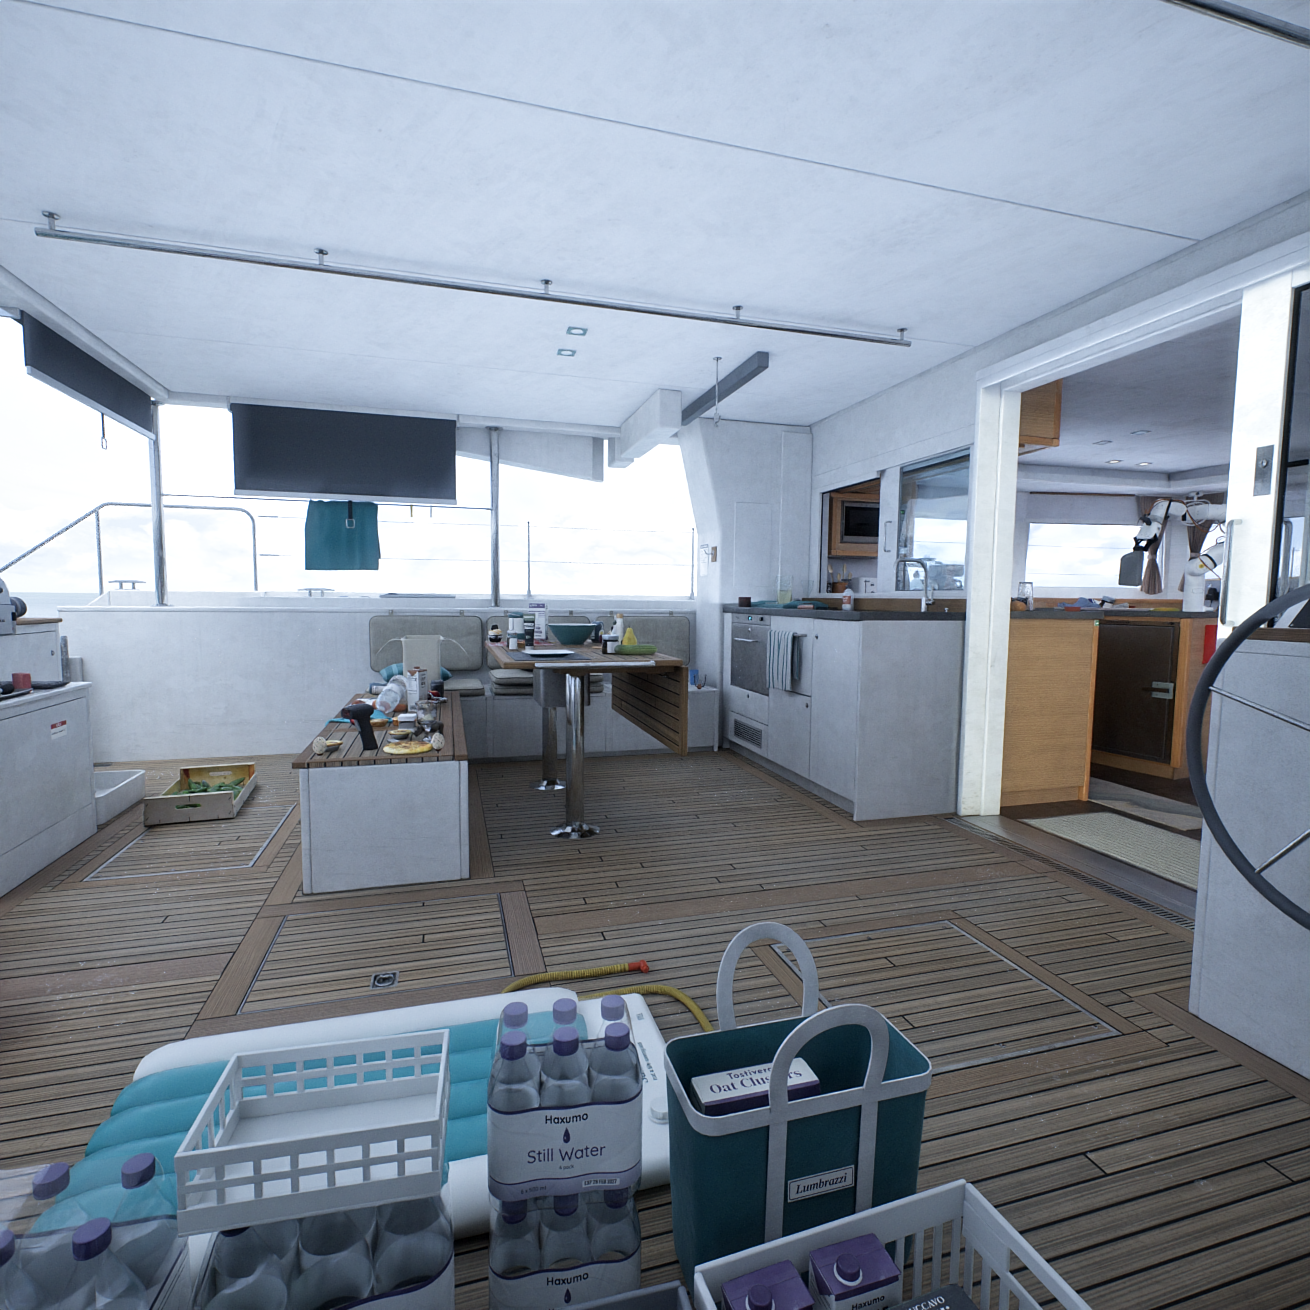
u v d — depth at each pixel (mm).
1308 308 2570
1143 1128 1328
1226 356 3068
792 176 1926
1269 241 2090
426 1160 832
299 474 4254
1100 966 1918
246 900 2277
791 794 3579
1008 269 2453
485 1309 979
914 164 1868
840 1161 970
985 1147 1278
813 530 4700
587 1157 884
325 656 4390
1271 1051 1535
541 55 1504
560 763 4196
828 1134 960
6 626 2618
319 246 2339
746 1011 1692
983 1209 911
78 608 4008
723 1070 1088
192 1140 756
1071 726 3447
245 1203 745
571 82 1582
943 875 2542
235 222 2193
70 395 3098
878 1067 958
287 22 1424
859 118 1691
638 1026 1545
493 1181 876
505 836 2910
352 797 2337
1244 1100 1406
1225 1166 1240
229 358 3461
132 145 1821
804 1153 951
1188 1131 1322
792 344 3195
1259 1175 1222
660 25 1422
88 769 2849
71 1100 1373
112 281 2618
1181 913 2249
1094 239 2244
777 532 4689
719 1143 911
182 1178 730
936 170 1893
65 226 2236
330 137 1781
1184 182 1935
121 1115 1218
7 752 2327
